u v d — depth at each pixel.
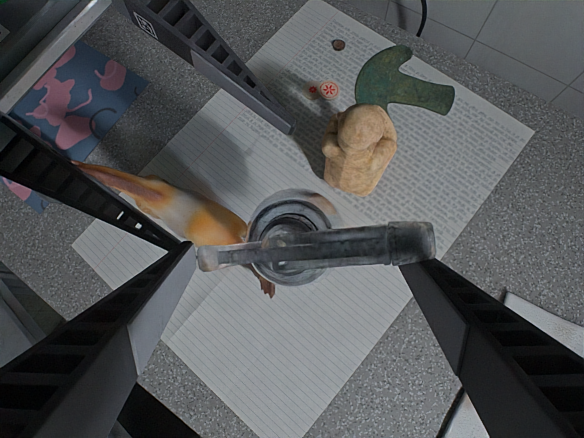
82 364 0.077
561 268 0.422
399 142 0.478
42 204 0.497
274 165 0.484
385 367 0.410
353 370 0.411
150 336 0.107
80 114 0.530
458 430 0.383
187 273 0.144
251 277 0.448
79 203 0.156
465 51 0.550
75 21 0.170
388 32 0.525
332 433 0.397
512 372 0.074
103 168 0.336
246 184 0.480
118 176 0.336
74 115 0.530
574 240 0.429
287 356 0.421
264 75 0.521
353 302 0.430
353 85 0.506
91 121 0.525
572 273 0.419
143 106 0.525
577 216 0.436
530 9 0.436
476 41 0.523
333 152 0.388
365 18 0.535
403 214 0.453
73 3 0.169
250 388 0.415
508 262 0.428
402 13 0.560
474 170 0.460
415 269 0.133
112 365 0.086
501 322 0.098
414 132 0.480
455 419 0.386
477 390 0.088
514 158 0.460
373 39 0.523
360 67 0.512
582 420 0.061
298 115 0.500
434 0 0.507
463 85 0.493
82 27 0.176
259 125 0.501
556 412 0.063
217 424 0.408
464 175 0.460
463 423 0.384
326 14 0.541
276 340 0.426
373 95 0.497
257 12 0.553
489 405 0.082
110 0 0.180
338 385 0.408
